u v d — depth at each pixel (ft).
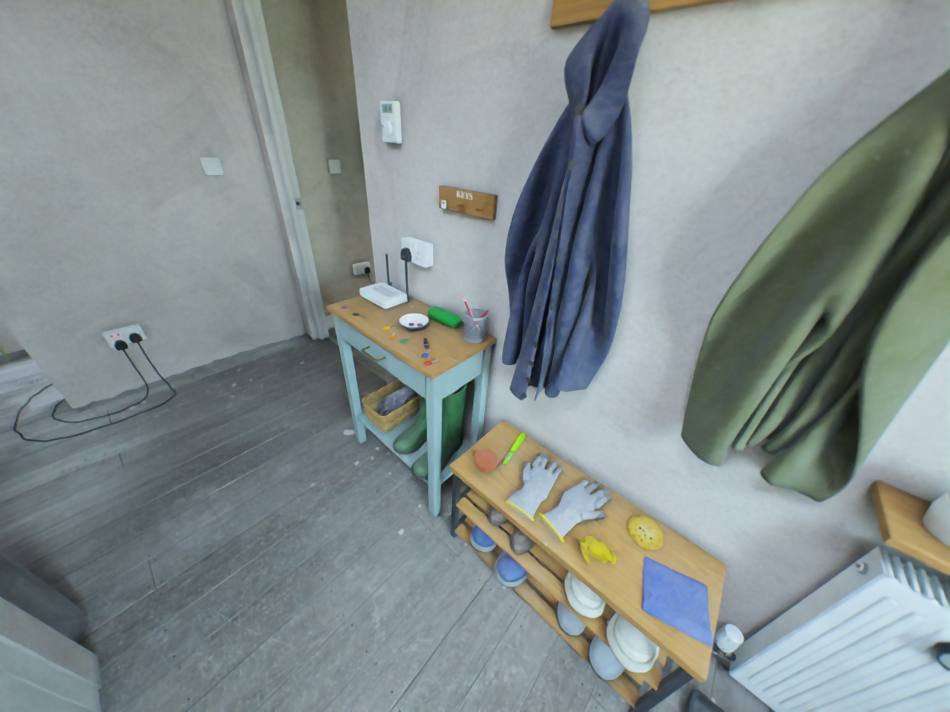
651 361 2.768
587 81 2.079
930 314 1.435
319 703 3.067
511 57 2.628
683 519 3.118
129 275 5.653
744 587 2.958
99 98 4.722
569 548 2.970
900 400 1.634
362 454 5.475
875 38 1.529
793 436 2.074
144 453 5.246
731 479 2.686
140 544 4.121
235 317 7.132
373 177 4.347
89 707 2.845
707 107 1.981
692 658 2.373
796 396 1.984
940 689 1.992
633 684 3.304
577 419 3.534
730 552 2.924
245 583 3.833
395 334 3.791
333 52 6.591
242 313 7.205
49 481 4.757
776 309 1.936
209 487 4.816
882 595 2.018
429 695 3.152
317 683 3.176
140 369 6.265
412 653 3.399
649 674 2.793
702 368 2.392
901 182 1.417
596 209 2.318
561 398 3.576
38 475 4.825
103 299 5.534
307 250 7.304
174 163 5.531
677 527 3.194
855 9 1.536
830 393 1.874
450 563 4.143
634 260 2.567
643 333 2.727
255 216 6.682
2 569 2.774
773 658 2.660
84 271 5.254
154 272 5.875
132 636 3.387
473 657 3.402
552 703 3.156
